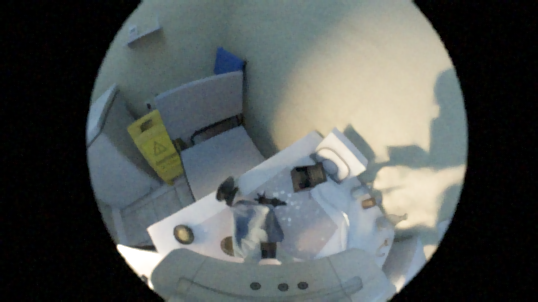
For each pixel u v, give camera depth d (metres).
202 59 0.764
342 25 0.230
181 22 0.390
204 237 0.189
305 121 0.539
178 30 0.424
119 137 0.270
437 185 0.120
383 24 0.135
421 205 0.176
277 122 0.704
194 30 0.517
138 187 0.464
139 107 0.549
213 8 0.458
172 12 0.272
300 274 0.059
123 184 0.317
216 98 0.506
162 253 0.111
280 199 0.298
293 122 0.602
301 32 0.345
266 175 0.329
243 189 0.290
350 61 0.281
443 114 0.088
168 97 0.335
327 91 0.395
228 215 0.240
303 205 0.301
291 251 0.220
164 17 0.256
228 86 0.509
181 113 0.420
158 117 0.490
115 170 0.236
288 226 0.259
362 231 0.274
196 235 0.185
